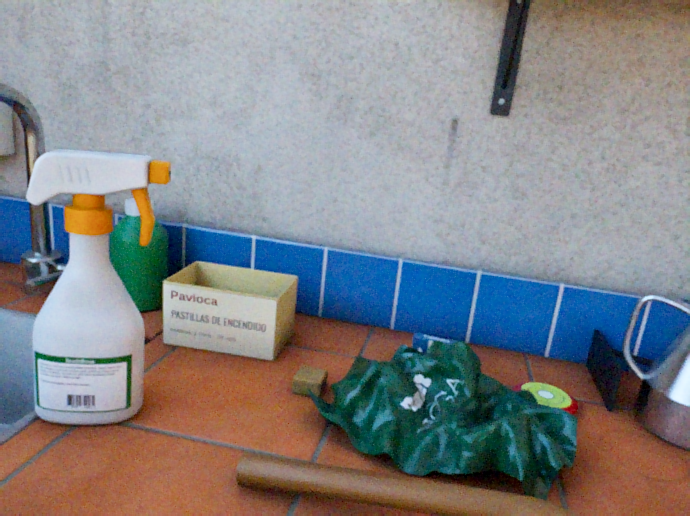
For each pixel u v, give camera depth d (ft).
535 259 2.186
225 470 1.358
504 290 2.196
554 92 2.014
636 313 1.808
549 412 1.601
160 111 2.311
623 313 2.135
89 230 1.335
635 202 2.063
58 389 1.417
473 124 2.093
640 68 1.944
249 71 2.197
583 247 2.141
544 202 2.122
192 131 2.308
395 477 1.220
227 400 1.663
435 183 2.179
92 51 2.296
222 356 1.934
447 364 1.725
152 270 2.191
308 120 2.205
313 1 2.083
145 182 1.336
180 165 2.359
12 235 2.555
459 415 1.468
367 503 1.217
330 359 2.004
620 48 1.939
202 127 2.295
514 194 2.134
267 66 2.179
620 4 1.905
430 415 1.603
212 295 1.892
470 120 2.092
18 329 2.087
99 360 1.410
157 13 2.204
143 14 2.216
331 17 2.086
